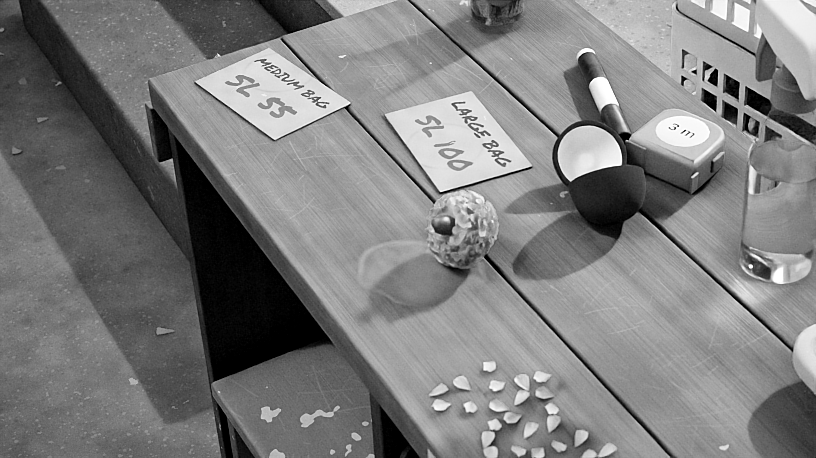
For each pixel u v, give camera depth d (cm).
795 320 115.8
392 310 118.6
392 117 137.5
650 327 115.9
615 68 142.1
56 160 230.4
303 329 167.6
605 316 117.1
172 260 211.8
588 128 128.9
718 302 117.7
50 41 243.7
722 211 125.8
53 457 185.1
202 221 153.6
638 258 122.0
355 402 159.9
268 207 128.8
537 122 136.3
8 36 257.3
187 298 205.8
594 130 129.0
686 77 179.6
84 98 235.2
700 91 178.6
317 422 158.0
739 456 105.9
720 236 123.5
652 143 128.1
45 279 210.0
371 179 131.1
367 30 148.9
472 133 135.2
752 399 109.9
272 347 166.9
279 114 138.6
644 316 116.9
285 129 136.8
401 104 139.3
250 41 230.1
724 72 173.9
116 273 210.3
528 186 129.5
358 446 155.2
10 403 192.3
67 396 192.8
